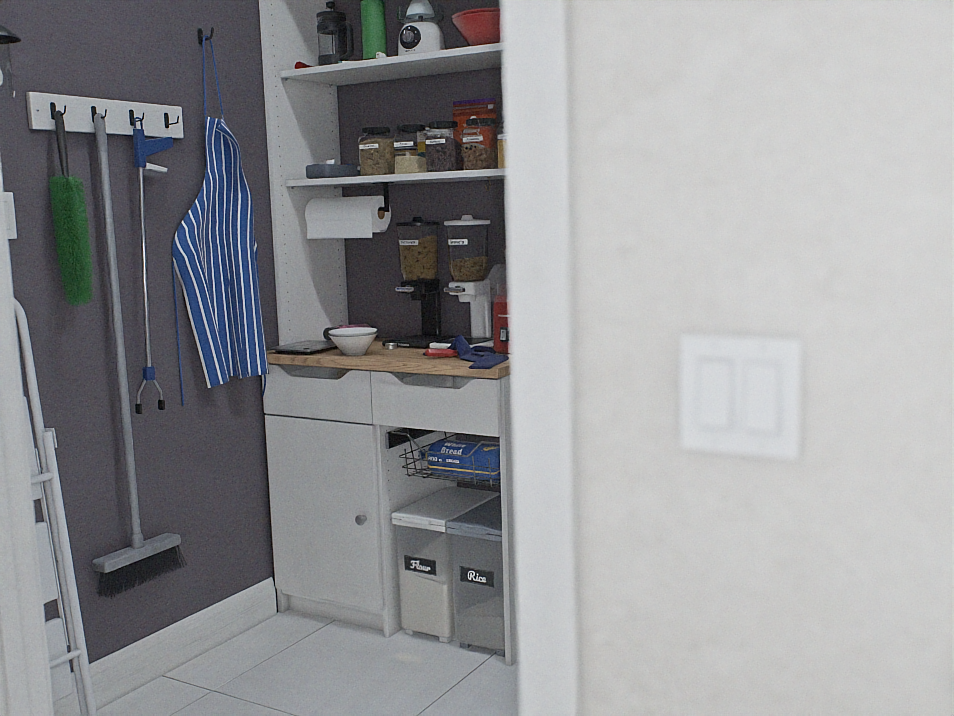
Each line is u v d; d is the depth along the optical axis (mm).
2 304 1712
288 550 3308
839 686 958
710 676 1024
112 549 2791
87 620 2729
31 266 2529
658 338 1001
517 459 1088
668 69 958
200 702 2781
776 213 925
